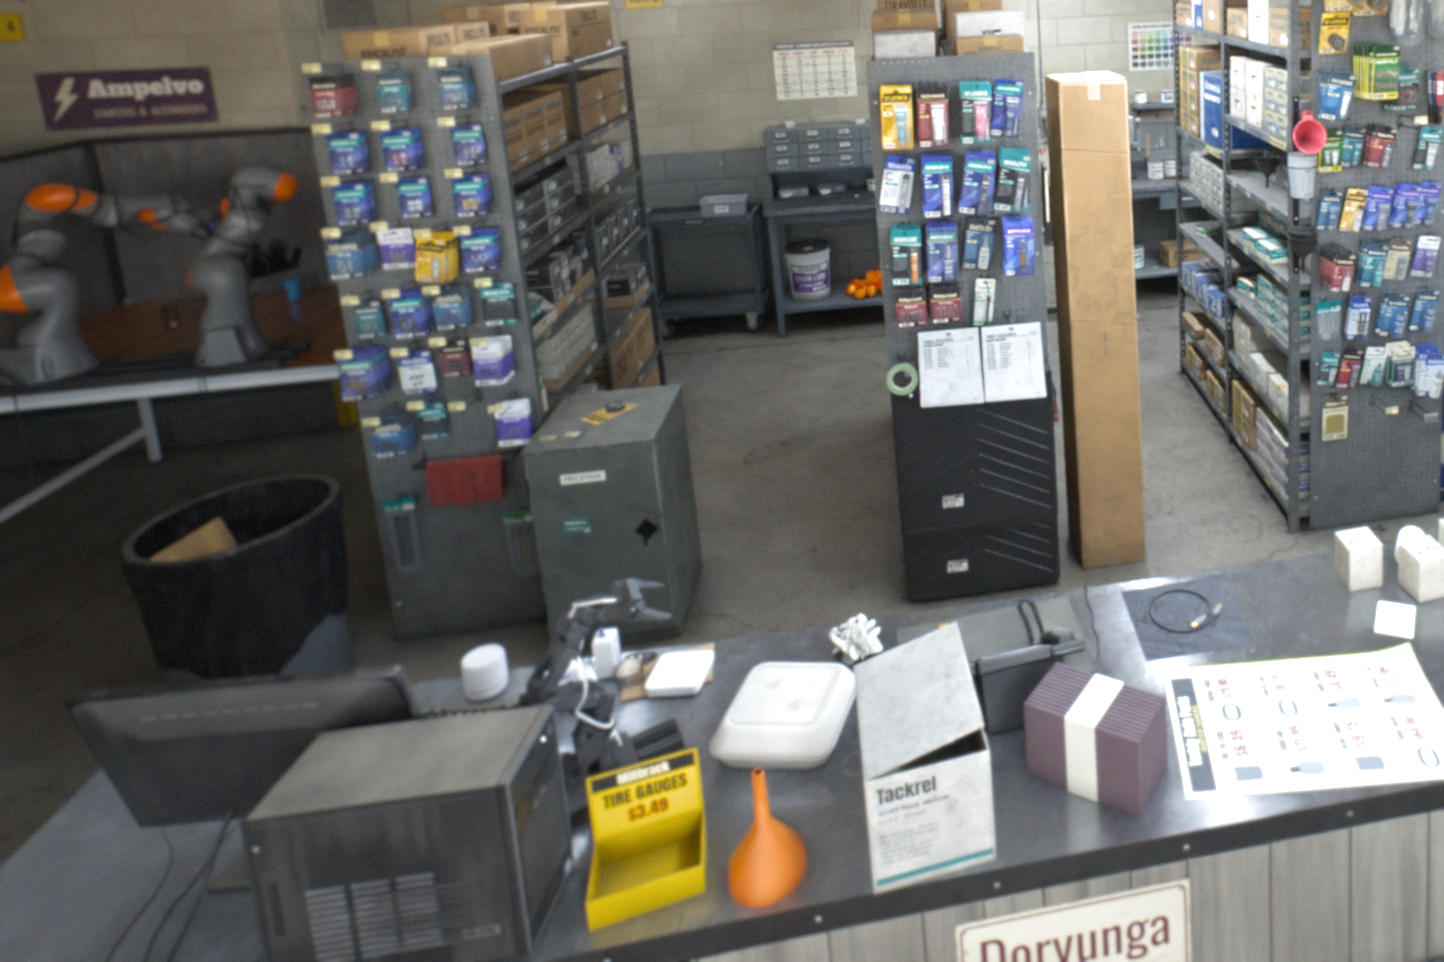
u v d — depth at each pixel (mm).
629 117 5335
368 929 1508
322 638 3523
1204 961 1772
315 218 5384
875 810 1606
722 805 1812
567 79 4772
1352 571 2356
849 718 2014
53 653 3898
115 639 3960
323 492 3705
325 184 3396
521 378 3791
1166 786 1822
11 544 4682
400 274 3654
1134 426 4153
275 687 1626
